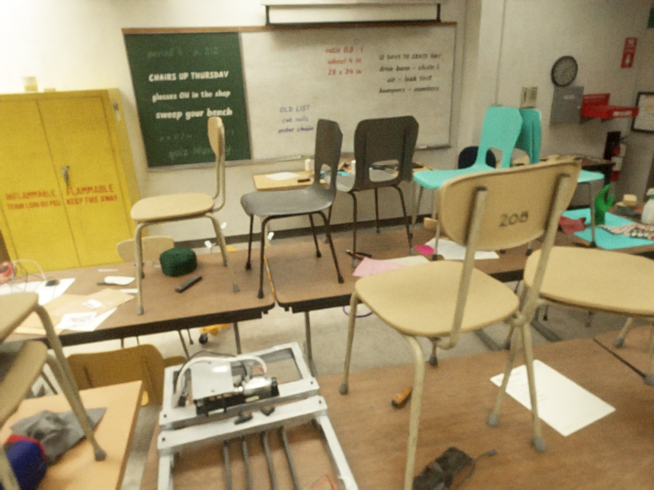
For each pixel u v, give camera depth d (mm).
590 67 4747
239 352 2622
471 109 4666
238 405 1286
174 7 3974
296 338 3078
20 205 3832
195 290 2169
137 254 1918
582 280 1187
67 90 3614
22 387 853
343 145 4737
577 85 4786
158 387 1847
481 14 4299
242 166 4592
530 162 2296
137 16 3935
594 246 2460
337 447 1163
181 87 4198
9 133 3628
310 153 4688
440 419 1311
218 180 2193
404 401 1369
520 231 885
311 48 4332
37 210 3876
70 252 4061
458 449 1167
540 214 891
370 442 1240
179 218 1950
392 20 4298
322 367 2764
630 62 4827
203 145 4422
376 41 4444
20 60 3857
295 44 4288
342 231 5087
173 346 3046
